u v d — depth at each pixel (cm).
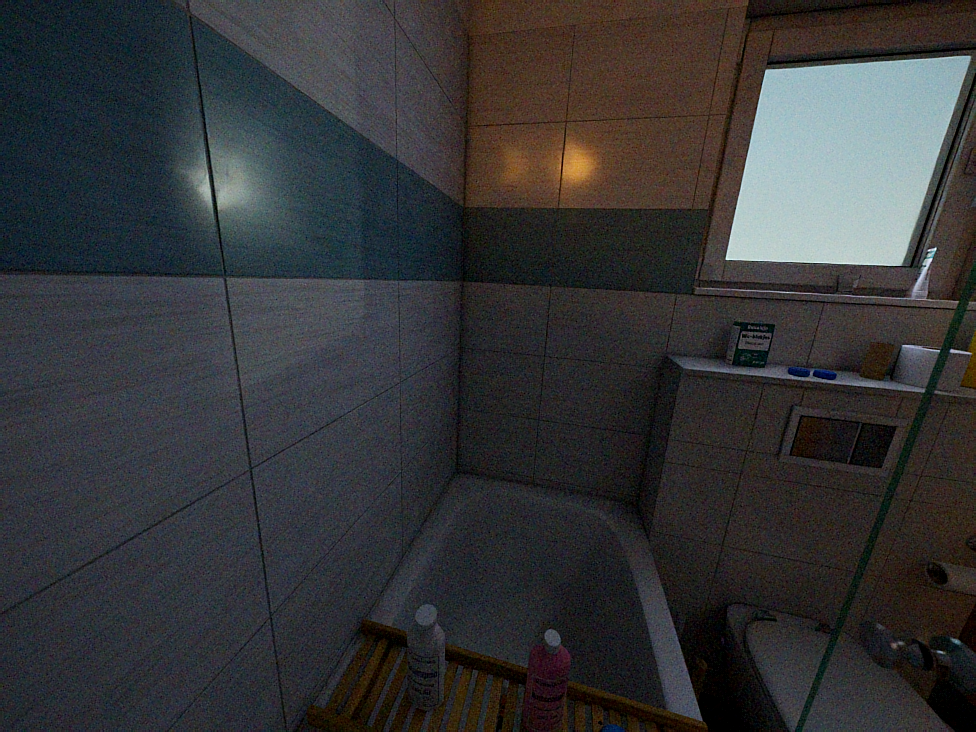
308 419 52.6
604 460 122.0
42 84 23.7
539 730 56.9
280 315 45.4
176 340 33.6
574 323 113.7
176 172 32.1
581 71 97.4
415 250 82.0
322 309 53.1
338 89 51.5
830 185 100.4
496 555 127.0
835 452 86.8
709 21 88.4
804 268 103.8
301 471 52.2
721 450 94.7
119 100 27.7
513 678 65.9
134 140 28.9
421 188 81.7
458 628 112.9
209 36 33.6
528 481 131.2
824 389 85.6
